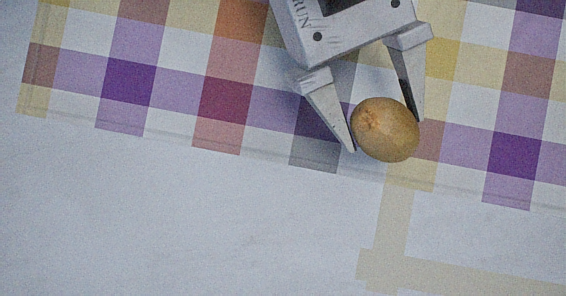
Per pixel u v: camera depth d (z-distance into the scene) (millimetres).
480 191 647
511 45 654
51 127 645
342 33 485
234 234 643
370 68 651
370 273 643
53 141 645
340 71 650
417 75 520
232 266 642
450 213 647
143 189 644
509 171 648
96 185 644
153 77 648
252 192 645
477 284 644
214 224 643
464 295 643
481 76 652
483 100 651
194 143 645
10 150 644
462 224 647
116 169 644
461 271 644
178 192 644
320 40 483
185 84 648
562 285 645
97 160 645
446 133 649
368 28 489
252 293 641
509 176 648
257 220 644
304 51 482
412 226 646
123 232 642
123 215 643
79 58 647
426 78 651
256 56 650
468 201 648
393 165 647
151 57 648
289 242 644
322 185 646
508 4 655
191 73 648
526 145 650
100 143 645
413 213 646
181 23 650
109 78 647
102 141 645
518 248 646
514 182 648
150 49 649
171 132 646
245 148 646
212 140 646
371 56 651
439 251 645
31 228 641
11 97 646
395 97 650
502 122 650
